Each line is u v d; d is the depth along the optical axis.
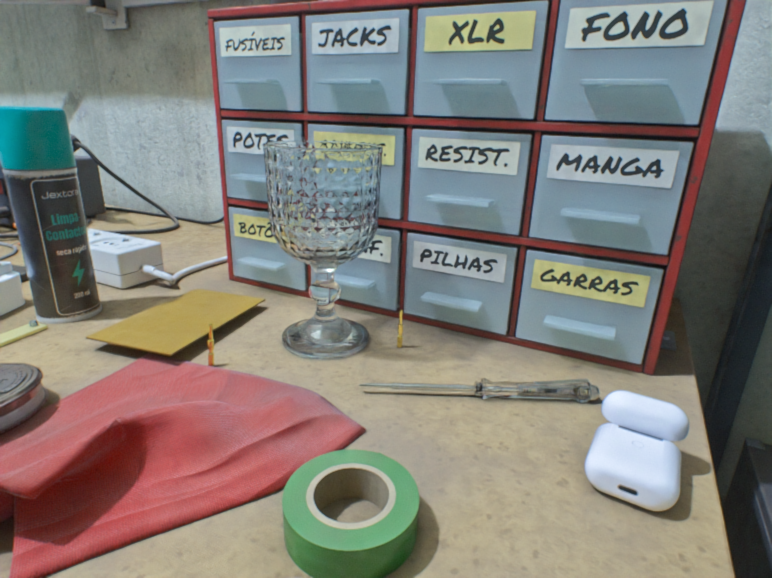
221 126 0.492
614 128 0.337
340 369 0.368
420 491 0.251
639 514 0.242
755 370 0.535
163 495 0.240
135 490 0.241
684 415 0.264
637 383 0.363
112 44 0.825
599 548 0.222
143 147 0.863
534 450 0.286
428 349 0.404
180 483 0.247
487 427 0.305
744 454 0.481
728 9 0.296
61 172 0.398
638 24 0.312
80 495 0.233
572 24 0.329
